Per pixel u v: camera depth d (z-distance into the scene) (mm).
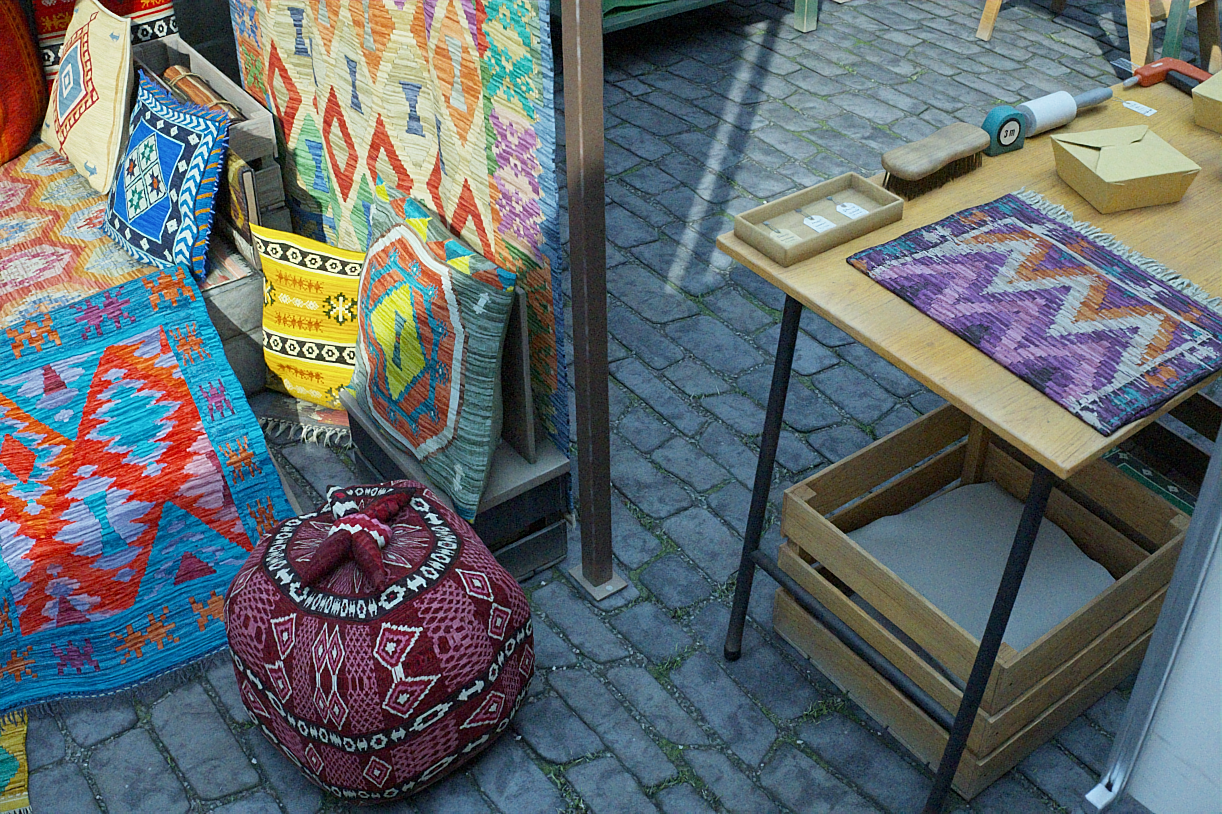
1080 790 1968
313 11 2415
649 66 4082
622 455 2611
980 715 1856
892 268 1712
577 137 1812
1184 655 931
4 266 2685
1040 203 1860
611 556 2300
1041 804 1954
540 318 2150
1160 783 998
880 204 1851
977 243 1766
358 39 2323
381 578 1784
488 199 2140
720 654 2208
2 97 2989
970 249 1753
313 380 2651
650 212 3359
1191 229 1824
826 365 2841
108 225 2745
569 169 1862
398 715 1802
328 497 1903
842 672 2115
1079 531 2213
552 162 1932
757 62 4106
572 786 1998
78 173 3012
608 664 2196
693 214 3348
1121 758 997
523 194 2040
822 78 4013
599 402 2090
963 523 2158
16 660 2159
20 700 2088
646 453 2621
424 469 2195
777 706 2118
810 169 3549
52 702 2096
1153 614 2059
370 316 2228
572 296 1992
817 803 1966
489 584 1876
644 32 4304
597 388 2072
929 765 2007
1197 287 1695
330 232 2904
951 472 2348
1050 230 1796
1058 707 1988
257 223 2591
